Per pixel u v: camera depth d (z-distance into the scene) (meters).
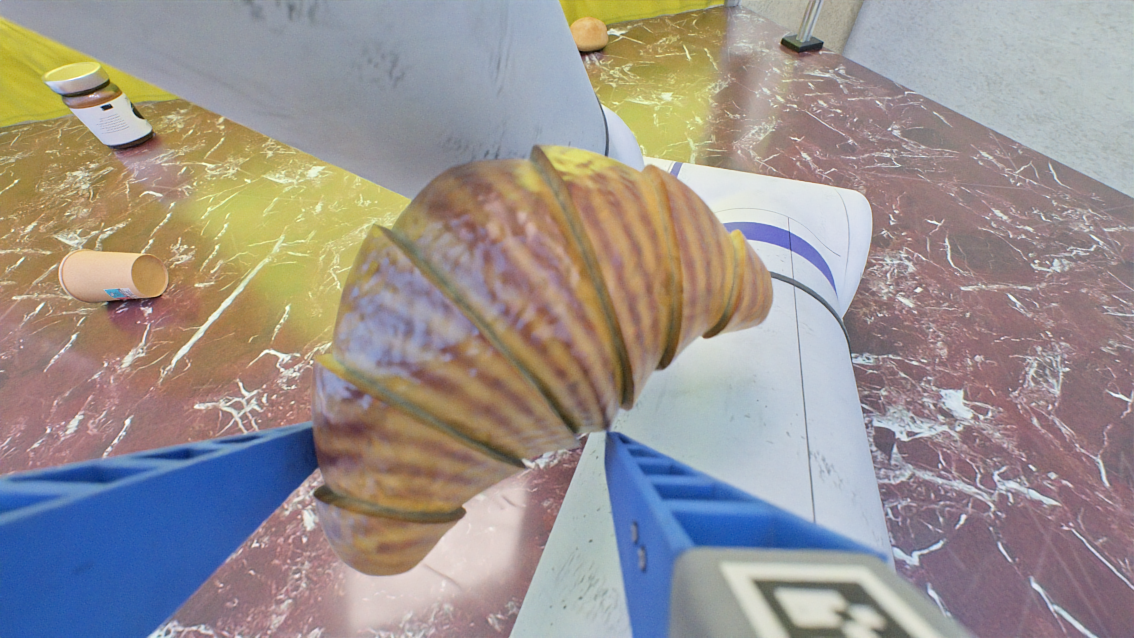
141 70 0.078
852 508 0.141
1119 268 0.482
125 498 0.062
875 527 0.144
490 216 0.086
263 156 0.694
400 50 0.088
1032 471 0.349
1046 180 0.587
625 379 0.096
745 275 0.113
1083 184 0.578
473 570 0.317
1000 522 0.326
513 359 0.085
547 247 0.085
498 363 0.081
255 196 0.625
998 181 0.589
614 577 0.123
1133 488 0.339
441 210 0.090
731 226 0.283
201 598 0.312
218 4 0.066
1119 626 0.286
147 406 0.413
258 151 0.704
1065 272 0.481
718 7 1.068
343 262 0.531
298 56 0.079
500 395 0.083
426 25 0.088
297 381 0.425
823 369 0.188
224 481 0.080
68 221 0.600
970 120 0.691
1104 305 0.451
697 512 0.062
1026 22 1.058
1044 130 1.082
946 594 0.299
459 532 0.333
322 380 0.091
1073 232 0.521
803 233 0.286
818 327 0.211
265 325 0.471
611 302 0.087
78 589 0.056
